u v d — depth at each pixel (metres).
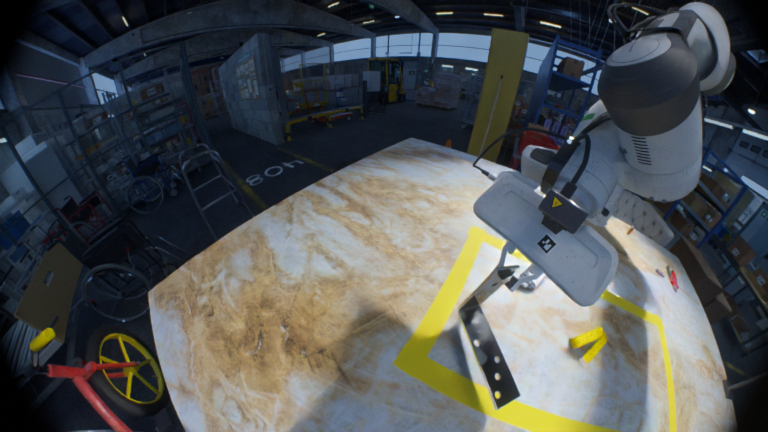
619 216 1.188
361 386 0.191
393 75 8.038
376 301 0.294
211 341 0.195
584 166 0.120
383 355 0.227
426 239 0.409
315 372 0.199
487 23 10.671
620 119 0.085
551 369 0.182
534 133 1.371
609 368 0.145
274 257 0.347
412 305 0.290
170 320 0.193
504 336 0.240
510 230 0.205
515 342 0.230
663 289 0.216
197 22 5.281
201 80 7.795
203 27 5.831
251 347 0.208
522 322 0.255
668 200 0.074
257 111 3.188
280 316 0.256
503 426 0.134
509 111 1.794
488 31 11.845
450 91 6.779
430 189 0.573
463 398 0.175
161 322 0.182
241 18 7.460
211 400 0.126
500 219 0.217
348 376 0.200
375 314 0.276
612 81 0.074
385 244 0.394
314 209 0.475
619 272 0.304
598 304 0.251
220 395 0.137
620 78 0.065
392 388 0.190
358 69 22.219
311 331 0.245
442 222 0.455
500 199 0.224
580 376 0.157
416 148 0.854
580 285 0.137
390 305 0.290
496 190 0.230
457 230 0.434
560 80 1.404
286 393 0.168
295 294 0.291
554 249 0.167
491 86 1.759
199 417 0.098
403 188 0.570
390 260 0.362
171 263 0.957
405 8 9.916
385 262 0.358
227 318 0.233
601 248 0.129
